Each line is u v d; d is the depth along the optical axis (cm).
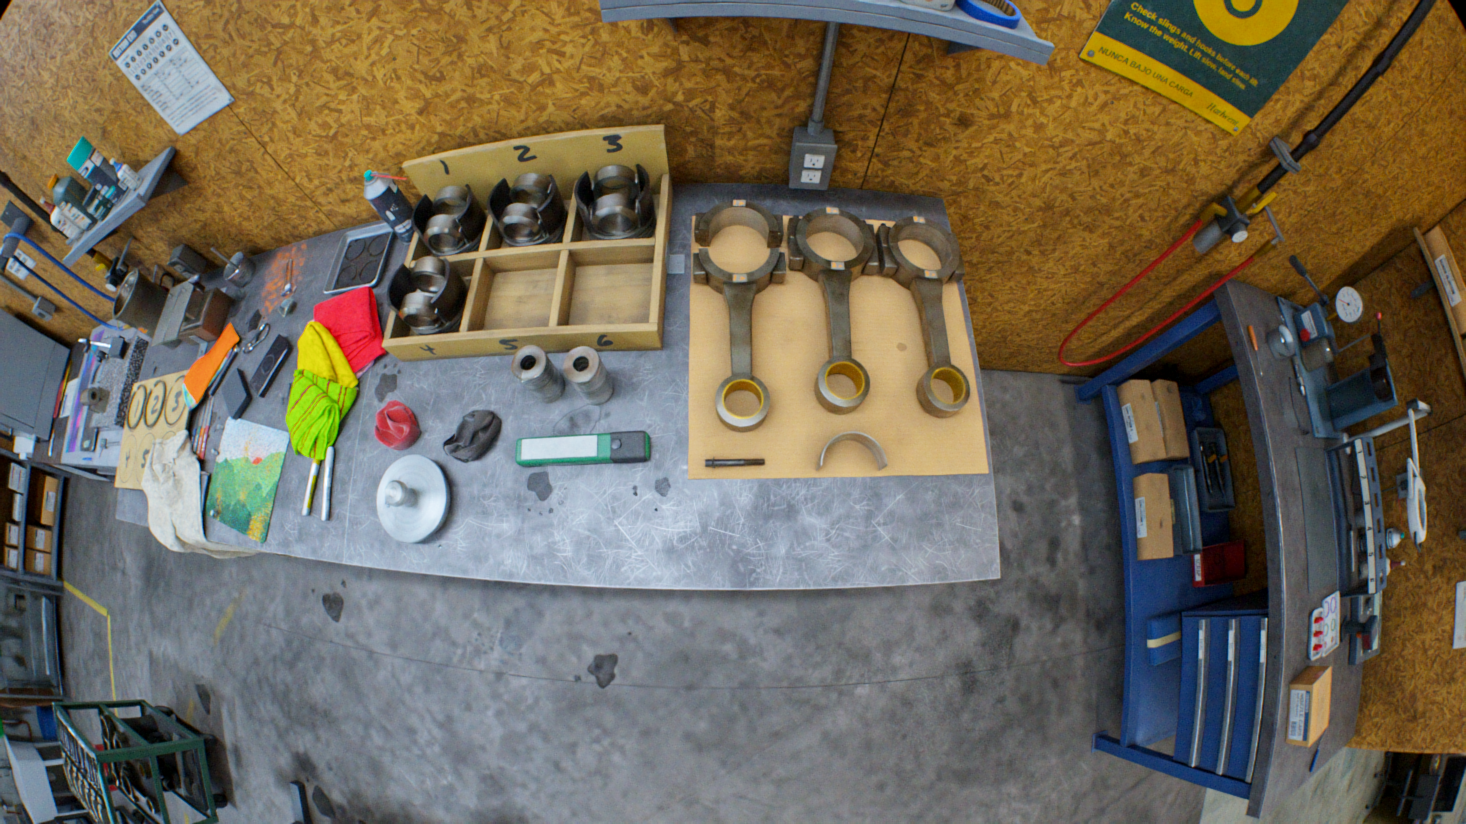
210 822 107.2
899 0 45.2
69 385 91.2
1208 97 49.2
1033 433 176.0
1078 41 50.7
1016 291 127.0
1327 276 78.8
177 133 47.1
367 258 90.4
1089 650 156.0
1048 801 141.8
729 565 76.7
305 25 41.8
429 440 81.0
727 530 77.9
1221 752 82.2
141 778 85.3
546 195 82.1
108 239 60.5
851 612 161.0
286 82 50.6
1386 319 62.1
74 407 85.4
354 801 138.0
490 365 84.3
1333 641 68.3
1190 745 97.4
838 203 93.0
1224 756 80.8
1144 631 138.3
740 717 152.6
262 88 49.3
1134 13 41.1
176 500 73.7
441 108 68.1
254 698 145.0
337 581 159.9
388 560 75.8
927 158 84.0
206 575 156.9
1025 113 68.5
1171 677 133.5
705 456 80.3
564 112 74.1
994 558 76.9
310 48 46.5
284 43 43.0
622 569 76.4
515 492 79.0
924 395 79.3
